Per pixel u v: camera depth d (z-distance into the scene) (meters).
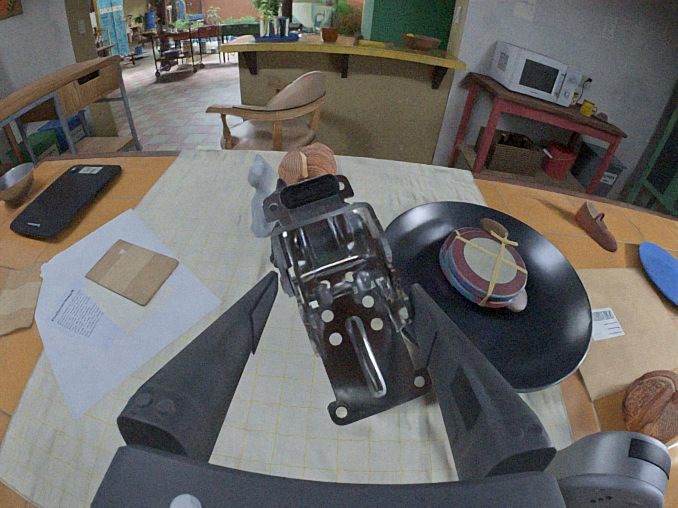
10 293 0.295
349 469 0.224
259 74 1.924
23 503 0.133
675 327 0.324
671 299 0.350
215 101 3.357
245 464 0.219
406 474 0.221
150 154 0.591
